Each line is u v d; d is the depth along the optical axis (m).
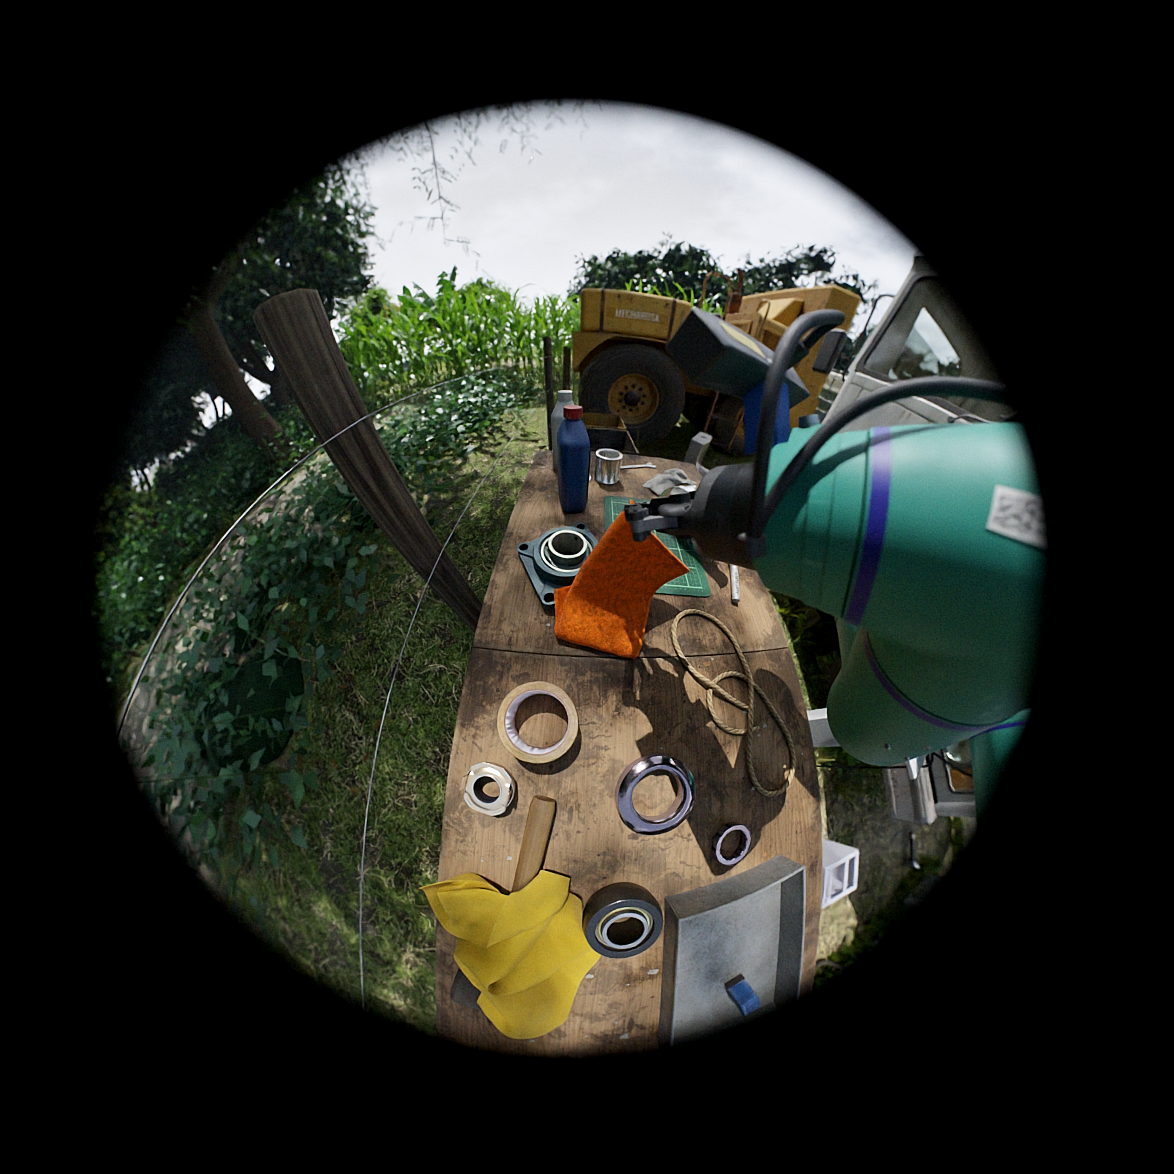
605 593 0.352
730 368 0.062
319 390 0.118
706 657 0.319
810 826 0.128
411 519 0.322
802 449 0.055
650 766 0.215
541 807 0.188
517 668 0.316
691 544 0.463
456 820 0.183
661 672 0.310
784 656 0.306
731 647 0.326
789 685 0.274
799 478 0.064
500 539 1.653
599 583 0.341
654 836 0.174
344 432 0.169
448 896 0.104
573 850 0.168
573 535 0.399
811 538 0.062
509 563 0.432
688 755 0.236
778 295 1.016
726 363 0.059
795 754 0.205
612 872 0.148
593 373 1.859
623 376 1.887
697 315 0.051
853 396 0.490
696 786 0.209
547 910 0.098
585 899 0.124
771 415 0.052
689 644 0.334
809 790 0.164
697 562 0.432
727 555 0.125
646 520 0.163
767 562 0.089
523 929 0.078
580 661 0.323
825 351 0.553
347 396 0.148
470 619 0.622
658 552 0.300
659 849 0.162
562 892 0.119
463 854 0.154
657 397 2.037
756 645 0.324
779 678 0.284
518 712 0.278
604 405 2.179
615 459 0.537
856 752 0.070
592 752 0.248
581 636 0.323
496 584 0.403
